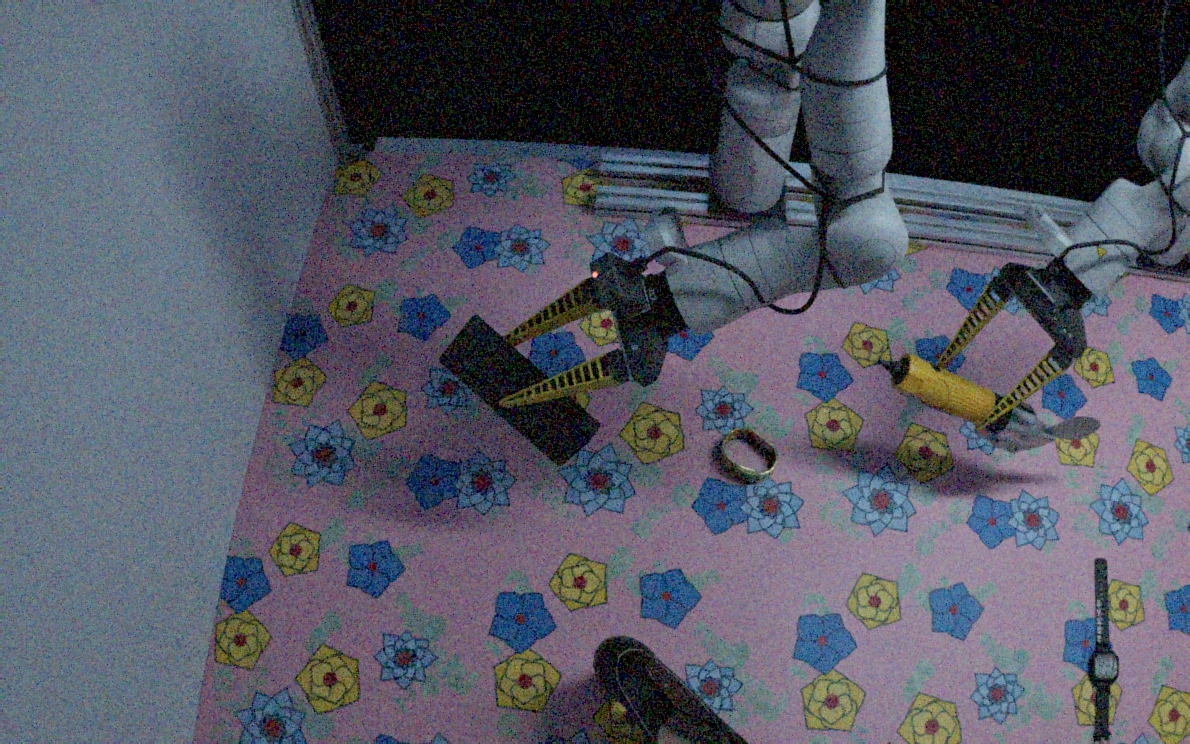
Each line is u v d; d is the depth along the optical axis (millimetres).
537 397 884
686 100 2496
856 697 974
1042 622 1009
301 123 1166
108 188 723
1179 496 1081
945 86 2562
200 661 964
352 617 1013
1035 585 1030
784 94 1042
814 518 1074
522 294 1215
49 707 652
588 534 1064
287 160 1136
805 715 966
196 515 955
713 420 1132
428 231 1263
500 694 976
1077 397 1150
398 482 1091
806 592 1032
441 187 1299
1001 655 992
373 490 1086
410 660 992
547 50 2585
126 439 796
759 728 960
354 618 1013
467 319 1197
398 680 981
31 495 639
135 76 737
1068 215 1256
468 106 2483
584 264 1237
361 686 976
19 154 584
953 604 1022
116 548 780
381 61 2577
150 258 816
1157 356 1181
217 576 1014
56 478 677
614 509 1079
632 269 799
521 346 1178
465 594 1029
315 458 1104
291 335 1185
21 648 617
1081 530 1062
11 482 611
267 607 1015
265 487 1085
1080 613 1012
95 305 724
